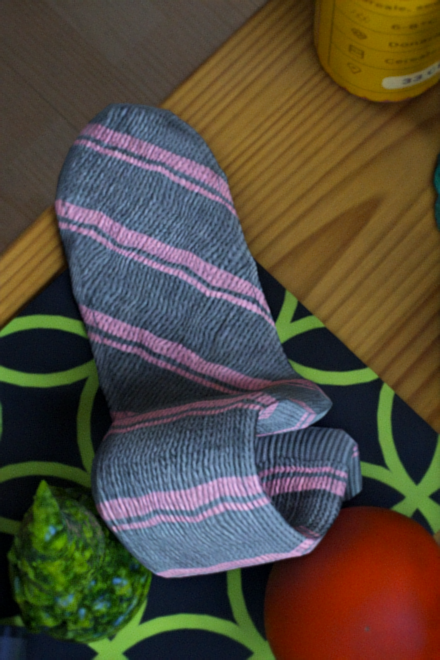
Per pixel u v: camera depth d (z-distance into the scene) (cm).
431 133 58.7
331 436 52.8
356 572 49.0
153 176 57.3
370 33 53.1
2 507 55.4
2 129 138.2
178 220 56.9
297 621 49.4
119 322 56.0
